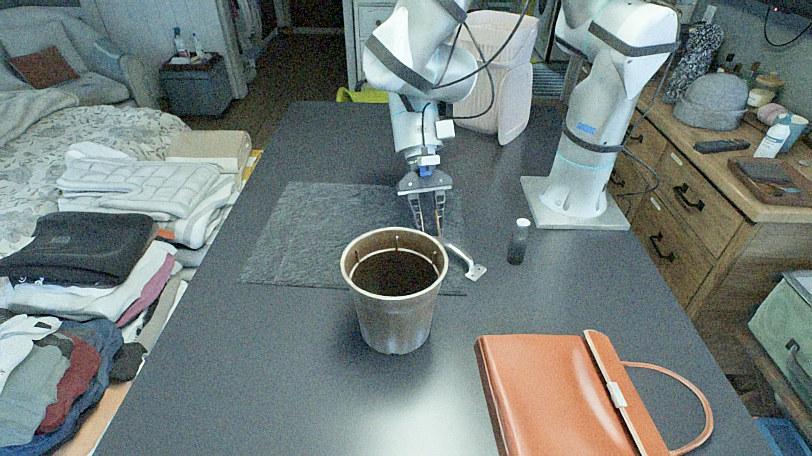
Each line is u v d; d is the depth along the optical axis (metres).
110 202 1.169
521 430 0.569
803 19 1.569
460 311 0.779
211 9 3.381
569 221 0.968
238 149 1.532
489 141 1.300
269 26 5.152
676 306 0.795
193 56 3.536
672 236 1.523
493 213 1.014
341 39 5.410
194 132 1.584
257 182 1.107
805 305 1.055
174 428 0.607
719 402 0.647
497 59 1.166
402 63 0.680
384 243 0.719
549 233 0.958
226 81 3.632
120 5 3.384
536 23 1.185
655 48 0.748
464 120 1.337
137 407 0.630
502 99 1.177
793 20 1.610
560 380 0.636
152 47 3.584
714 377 0.680
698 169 1.399
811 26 1.537
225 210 1.407
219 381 0.664
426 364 0.692
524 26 1.265
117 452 0.580
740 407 0.641
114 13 3.424
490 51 1.163
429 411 0.631
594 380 0.635
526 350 0.670
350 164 1.184
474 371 0.683
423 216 0.995
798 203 1.126
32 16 2.948
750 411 1.612
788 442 1.329
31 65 2.795
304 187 1.084
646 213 1.692
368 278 0.736
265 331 0.740
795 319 1.079
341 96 3.106
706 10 2.078
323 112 1.451
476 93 1.258
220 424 0.612
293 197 1.049
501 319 0.766
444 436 0.602
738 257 1.242
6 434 0.738
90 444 0.872
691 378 0.678
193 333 0.735
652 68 0.782
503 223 0.985
